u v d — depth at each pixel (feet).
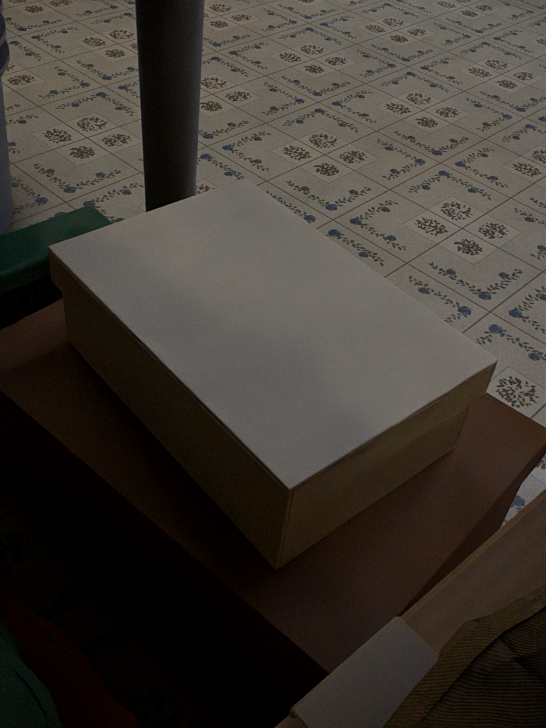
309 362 1.517
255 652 1.554
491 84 4.283
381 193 3.351
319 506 1.448
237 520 1.537
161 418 1.634
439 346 1.583
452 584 0.857
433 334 1.609
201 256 1.737
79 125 3.563
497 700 0.643
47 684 1.526
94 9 4.590
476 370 1.540
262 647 1.520
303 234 1.834
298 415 1.413
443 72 4.347
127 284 1.644
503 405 1.870
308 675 1.409
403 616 0.832
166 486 1.614
